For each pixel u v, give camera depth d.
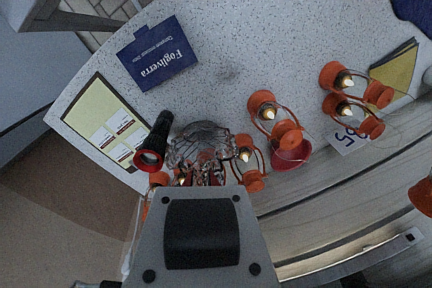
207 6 0.164
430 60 0.217
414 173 0.204
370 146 0.290
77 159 0.459
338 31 0.190
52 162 0.372
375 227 0.201
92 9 0.647
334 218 0.243
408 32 0.183
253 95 0.250
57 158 0.392
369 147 0.290
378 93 0.150
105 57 0.184
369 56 0.216
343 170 0.294
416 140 0.240
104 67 0.192
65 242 0.315
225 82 0.234
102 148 0.280
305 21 0.181
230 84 0.237
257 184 0.223
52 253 0.273
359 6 0.164
